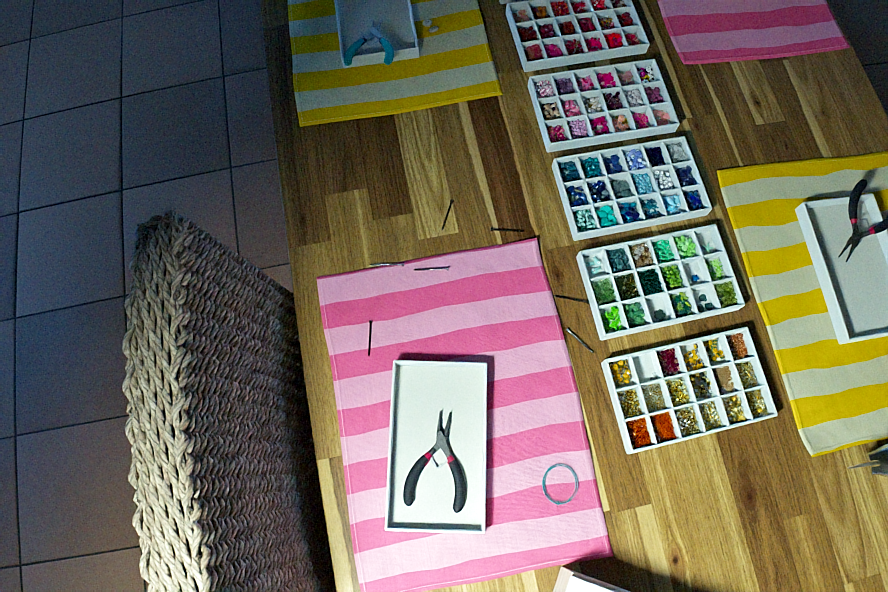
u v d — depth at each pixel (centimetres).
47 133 181.3
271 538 68.7
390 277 87.6
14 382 158.2
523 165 93.2
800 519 77.7
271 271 167.6
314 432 81.2
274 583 65.0
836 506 78.1
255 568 62.3
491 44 100.0
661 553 76.6
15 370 159.2
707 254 86.7
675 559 76.4
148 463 56.0
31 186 175.8
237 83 186.1
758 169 92.9
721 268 87.8
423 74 98.0
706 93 97.4
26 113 183.6
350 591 75.3
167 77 187.1
